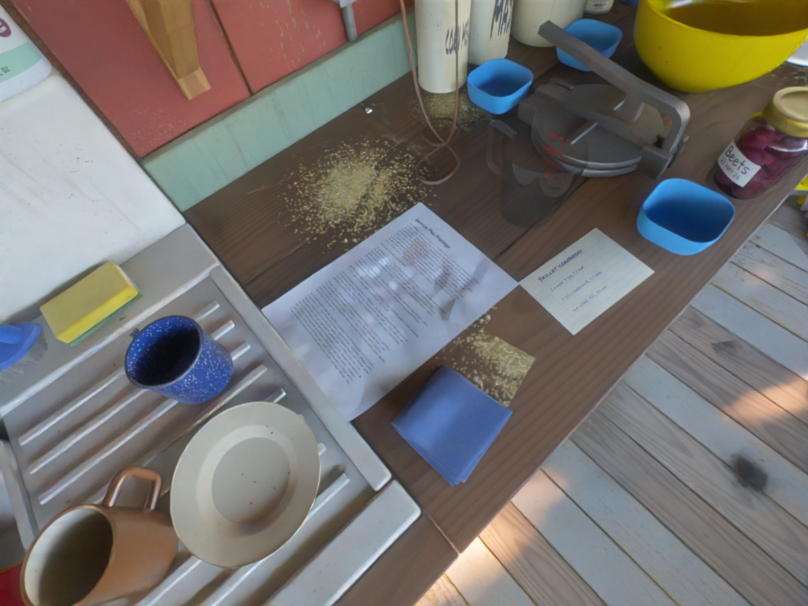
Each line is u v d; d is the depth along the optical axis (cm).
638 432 126.4
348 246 59.0
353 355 50.4
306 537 40.6
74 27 44.8
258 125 64.8
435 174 64.5
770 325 139.1
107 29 46.8
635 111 55.6
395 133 70.3
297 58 64.2
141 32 49.0
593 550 112.6
